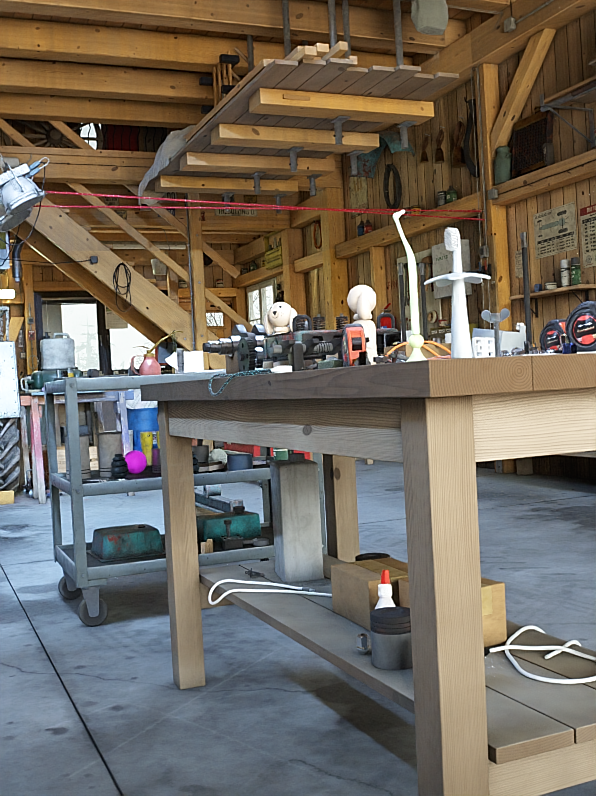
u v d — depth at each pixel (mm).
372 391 1219
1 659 2723
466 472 1171
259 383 1614
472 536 1174
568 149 6451
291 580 2252
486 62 7091
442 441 1158
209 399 1892
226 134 6088
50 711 2249
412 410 1182
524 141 6778
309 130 6321
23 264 11666
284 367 1703
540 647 1573
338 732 2025
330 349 1758
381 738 1977
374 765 1837
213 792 1750
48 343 7615
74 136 8912
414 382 1116
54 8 6295
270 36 7046
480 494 5967
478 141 7219
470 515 1173
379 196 9073
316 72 5184
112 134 10913
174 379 3145
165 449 2367
